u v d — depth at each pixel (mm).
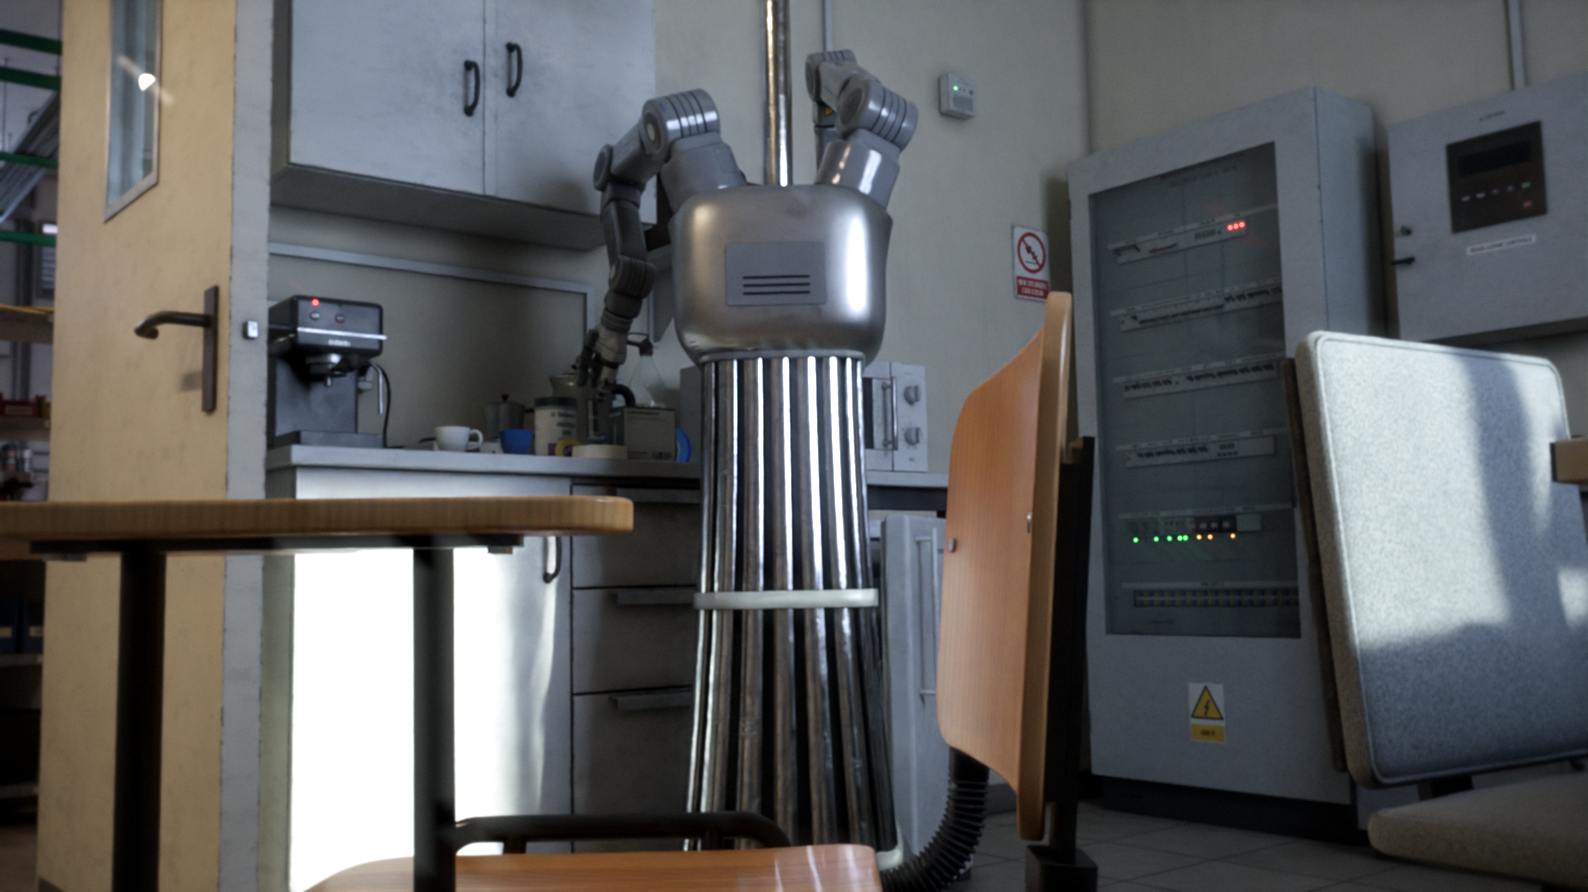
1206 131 3806
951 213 4100
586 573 2583
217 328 1870
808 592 2241
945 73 4137
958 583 1103
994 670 976
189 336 1961
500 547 634
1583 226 3150
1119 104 4439
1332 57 3866
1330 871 3133
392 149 2711
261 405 1855
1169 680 3820
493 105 2853
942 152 4099
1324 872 3124
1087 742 4270
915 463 3258
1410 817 1223
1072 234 4159
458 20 2824
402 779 2332
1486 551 1412
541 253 3239
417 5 2770
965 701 1058
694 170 2436
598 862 1076
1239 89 4095
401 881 1017
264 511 584
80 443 2385
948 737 1095
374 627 2325
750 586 2252
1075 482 683
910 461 3248
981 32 4251
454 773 644
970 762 1081
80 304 2429
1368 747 1271
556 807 2504
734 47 3648
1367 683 1284
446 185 2776
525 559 2508
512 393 3161
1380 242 3716
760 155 3671
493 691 2448
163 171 2093
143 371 2123
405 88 2739
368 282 2973
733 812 1142
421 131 2752
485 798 2421
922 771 2741
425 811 635
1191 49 4234
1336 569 1300
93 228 2387
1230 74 4122
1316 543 1342
